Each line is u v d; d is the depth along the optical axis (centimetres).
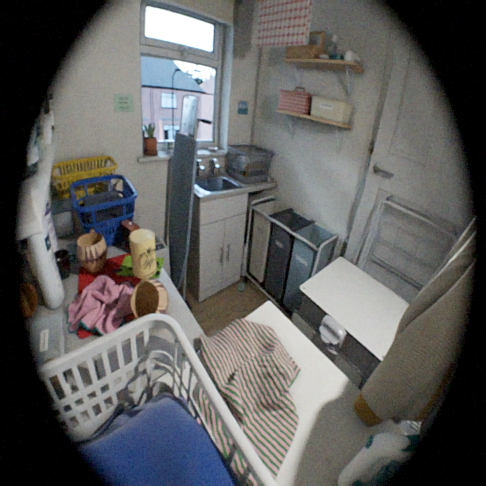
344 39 145.2
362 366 79.7
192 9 148.1
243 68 202.5
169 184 192.1
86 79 121.4
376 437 31.2
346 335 83.6
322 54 146.3
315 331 83.8
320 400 56.7
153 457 29.1
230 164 215.0
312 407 55.0
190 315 73.9
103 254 79.0
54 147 66.2
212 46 191.2
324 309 89.0
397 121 125.2
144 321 44.2
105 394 40.8
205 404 49.9
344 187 171.1
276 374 56.2
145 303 70.4
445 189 110.9
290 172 210.0
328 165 178.2
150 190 181.5
